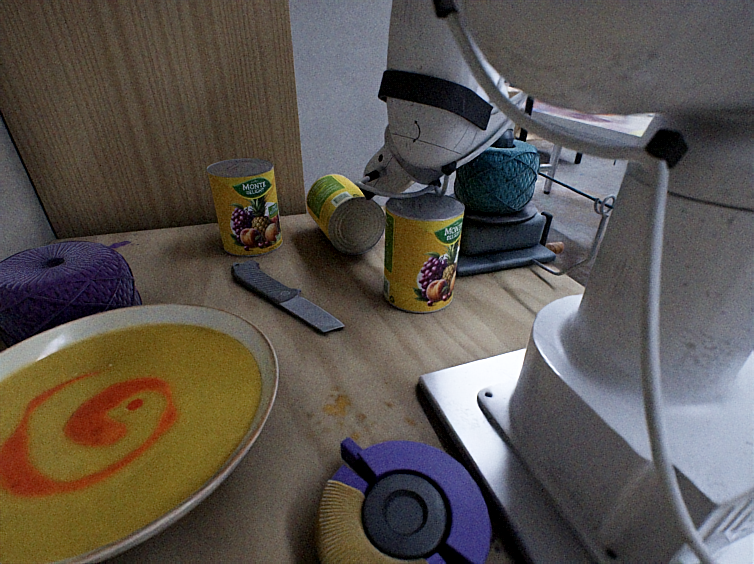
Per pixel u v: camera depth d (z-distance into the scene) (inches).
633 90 4.32
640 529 7.54
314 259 19.73
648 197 6.81
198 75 19.94
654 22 3.62
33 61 17.68
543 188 123.56
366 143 39.52
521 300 17.06
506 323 15.64
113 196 21.38
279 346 14.15
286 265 19.14
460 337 14.83
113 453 8.78
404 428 11.30
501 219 17.88
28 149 19.17
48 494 7.96
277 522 9.04
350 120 37.89
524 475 9.67
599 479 7.77
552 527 8.65
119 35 18.19
